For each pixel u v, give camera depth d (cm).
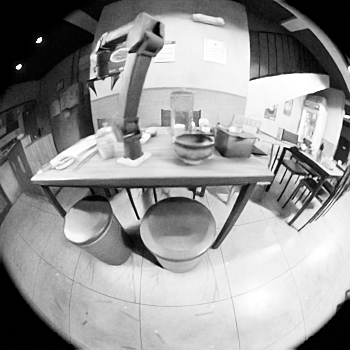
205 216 51.3
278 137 76.8
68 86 106.0
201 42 62.3
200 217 50.7
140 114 108.6
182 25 45.8
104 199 56.1
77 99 126.9
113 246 50.4
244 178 32.1
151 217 49.4
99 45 12.7
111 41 12.7
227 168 34.0
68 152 43.2
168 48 66.0
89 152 44.0
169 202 57.7
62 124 153.7
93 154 40.9
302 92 84.5
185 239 41.6
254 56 114.0
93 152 43.4
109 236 47.4
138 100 25.7
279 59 102.1
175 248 38.2
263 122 204.8
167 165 33.9
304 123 185.4
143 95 96.5
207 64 80.1
